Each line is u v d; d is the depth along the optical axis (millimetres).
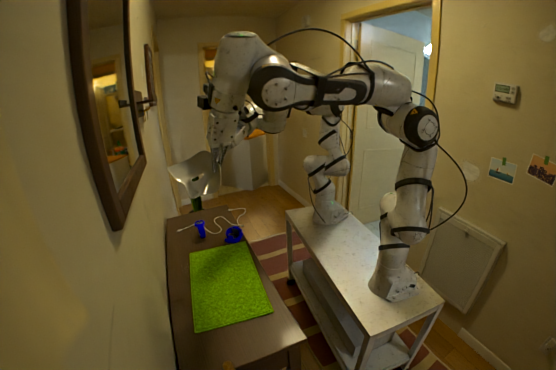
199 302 700
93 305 238
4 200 107
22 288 114
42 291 141
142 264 546
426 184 685
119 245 407
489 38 796
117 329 287
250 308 694
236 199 3277
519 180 925
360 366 898
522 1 572
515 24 656
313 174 1296
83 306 211
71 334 167
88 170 305
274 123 859
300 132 2737
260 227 2647
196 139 2824
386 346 1183
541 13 533
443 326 1522
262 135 3423
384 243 860
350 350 1143
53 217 186
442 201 1377
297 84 423
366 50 1737
